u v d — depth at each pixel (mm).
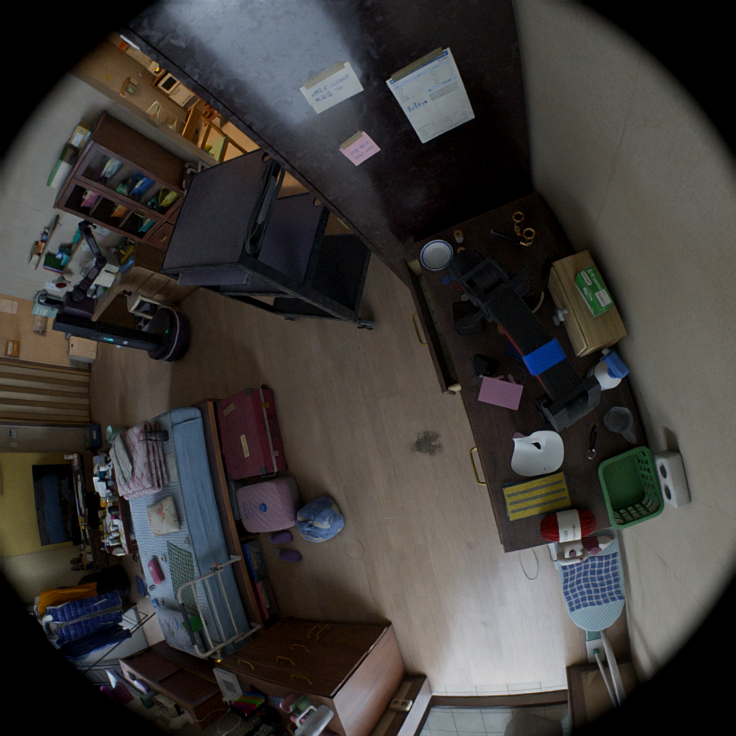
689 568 474
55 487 2965
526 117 644
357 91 531
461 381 930
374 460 1894
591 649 1143
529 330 451
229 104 485
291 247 1509
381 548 1795
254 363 2432
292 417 2202
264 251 1595
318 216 1461
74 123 1355
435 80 529
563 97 444
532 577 1396
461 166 800
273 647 1539
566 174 628
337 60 455
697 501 438
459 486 1655
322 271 2004
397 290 1971
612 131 366
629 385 731
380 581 1763
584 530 657
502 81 539
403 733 1092
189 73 395
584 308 668
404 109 594
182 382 2867
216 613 1578
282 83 476
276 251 1553
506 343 884
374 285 2048
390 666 1476
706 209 251
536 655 1282
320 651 1451
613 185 450
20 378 3190
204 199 1304
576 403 452
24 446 2972
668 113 232
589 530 654
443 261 995
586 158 496
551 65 410
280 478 2068
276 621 2064
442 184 862
